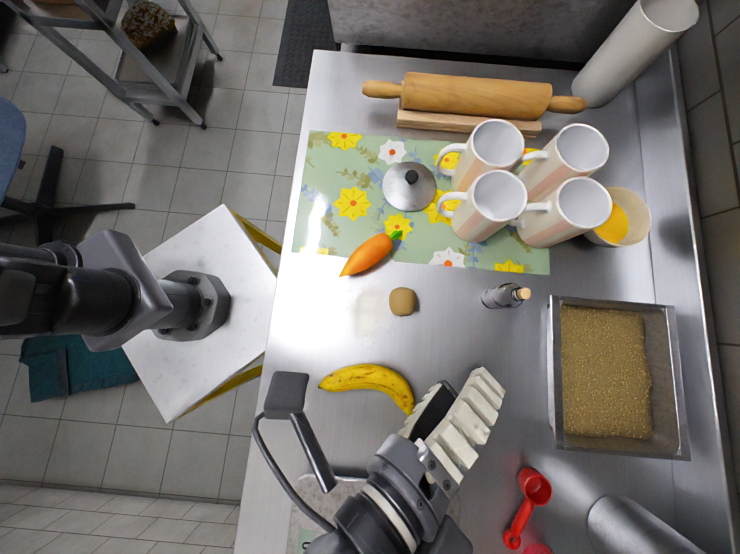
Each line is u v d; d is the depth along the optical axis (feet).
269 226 4.467
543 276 1.349
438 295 1.326
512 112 1.375
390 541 0.354
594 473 1.190
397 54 1.738
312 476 1.114
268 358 1.265
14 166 3.101
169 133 4.761
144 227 4.443
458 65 1.571
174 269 1.844
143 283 1.239
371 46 1.723
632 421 1.204
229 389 2.238
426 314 1.309
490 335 1.294
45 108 4.827
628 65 1.265
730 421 1.049
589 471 1.191
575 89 1.510
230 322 1.783
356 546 0.347
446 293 1.328
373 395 1.240
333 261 1.352
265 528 1.140
